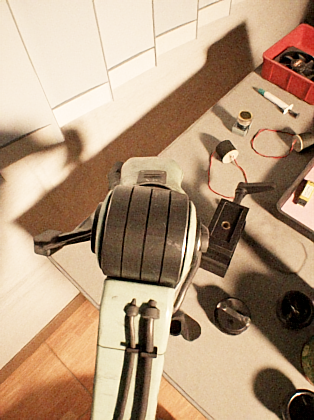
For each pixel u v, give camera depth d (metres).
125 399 0.253
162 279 0.239
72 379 1.127
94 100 0.554
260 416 0.420
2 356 1.026
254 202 0.576
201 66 0.902
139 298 0.241
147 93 0.790
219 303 0.470
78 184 0.797
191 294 0.503
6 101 0.437
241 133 0.641
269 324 0.477
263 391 0.435
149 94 0.799
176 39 0.625
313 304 0.457
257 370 0.448
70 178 0.761
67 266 0.535
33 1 0.387
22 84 0.431
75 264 0.536
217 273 0.507
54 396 1.101
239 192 0.520
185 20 0.609
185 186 0.599
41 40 0.431
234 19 0.882
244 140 0.644
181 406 1.072
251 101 0.694
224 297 0.499
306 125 0.656
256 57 1.136
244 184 0.520
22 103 0.453
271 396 0.431
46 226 0.801
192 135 0.657
